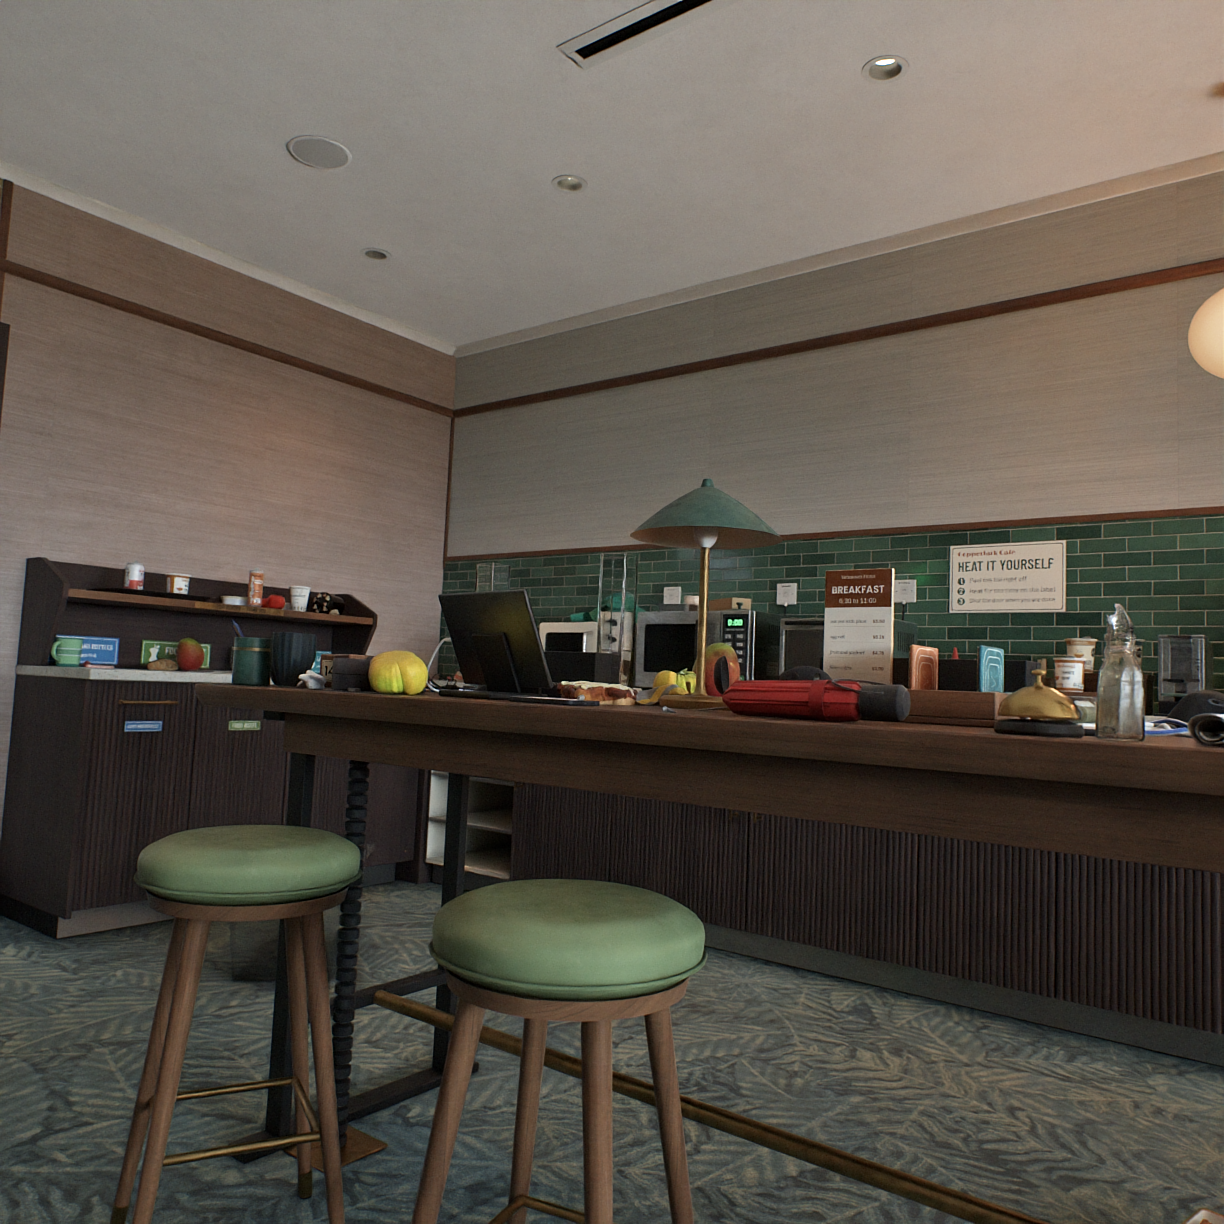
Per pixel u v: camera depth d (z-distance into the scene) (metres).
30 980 2.848
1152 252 3.325
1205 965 2.546
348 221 3.951
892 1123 2.145
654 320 4.611
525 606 1.615
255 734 3.790
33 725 3.506
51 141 3.439
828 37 2.716
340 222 3.963
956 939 2.937
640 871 3.655
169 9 2.719
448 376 5.391
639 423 4.610
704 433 4.379
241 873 1.430
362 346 4.930
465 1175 1.841
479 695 1.631
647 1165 1.910
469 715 1.462
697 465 4.387
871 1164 1.426
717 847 3.468
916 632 3.520
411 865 4.419
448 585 5.298
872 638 1.427
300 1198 1.736
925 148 3.245
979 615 3.558
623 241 4.023
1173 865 0.985
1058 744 0.959
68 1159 1.837
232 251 4.284
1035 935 2.802
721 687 1.389
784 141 3.240
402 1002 2.052
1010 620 3.490
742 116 3.109
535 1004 1.079
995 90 2.920
